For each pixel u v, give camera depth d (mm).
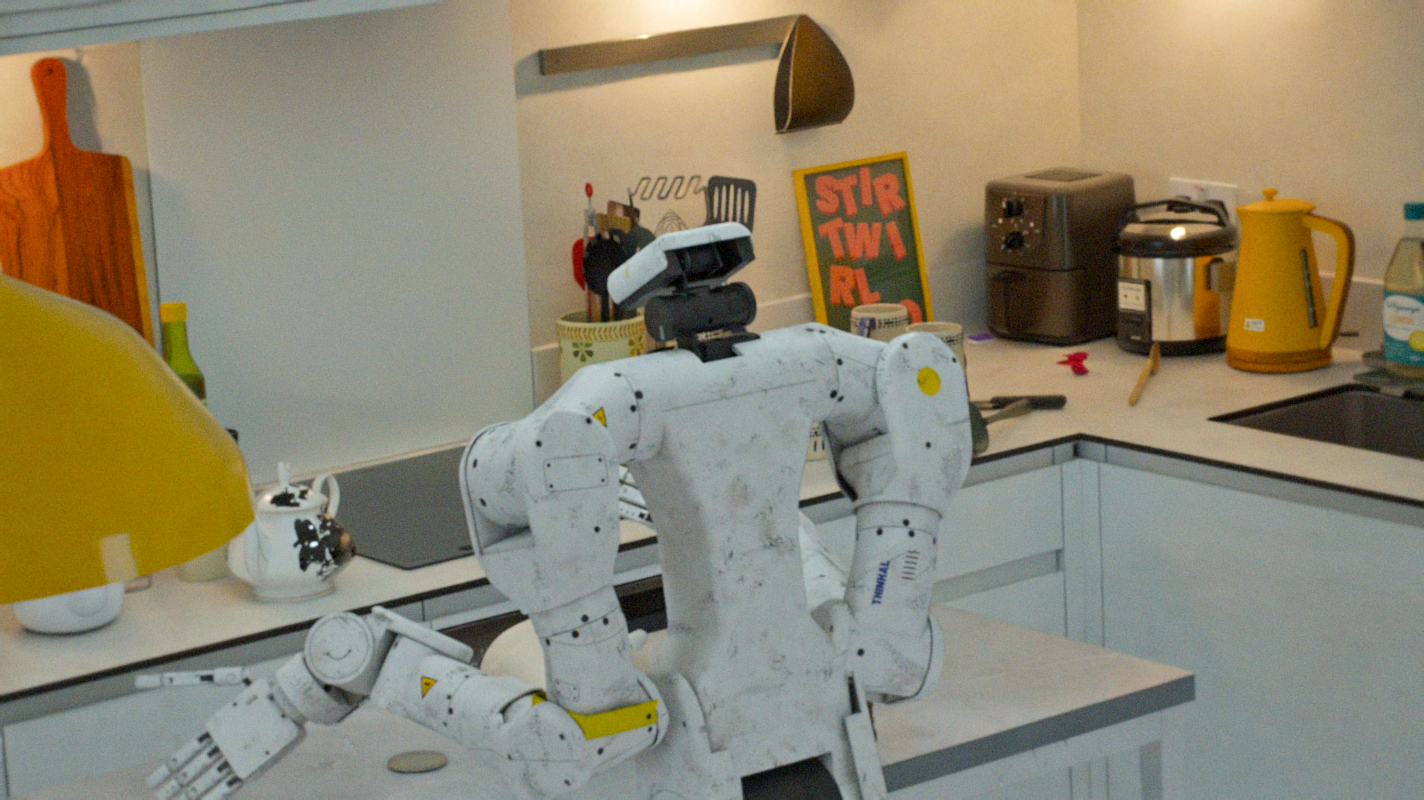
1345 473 4867
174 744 4325
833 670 3683
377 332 5216
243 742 3799
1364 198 5592
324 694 3776
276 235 5087
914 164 5836
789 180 5675
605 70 5421
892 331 5270
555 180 5389
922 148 5842
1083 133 6054
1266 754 5033
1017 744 4135
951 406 3726
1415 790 4825
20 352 1858
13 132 4817
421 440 5289
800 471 3654
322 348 5160
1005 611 5171
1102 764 5301
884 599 3698
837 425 3773
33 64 4818
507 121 5311
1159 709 4271
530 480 3441
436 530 4788
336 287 5161
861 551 3709
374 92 5158
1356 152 5589
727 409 3599
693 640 3636
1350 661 4878
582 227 5432
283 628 4377
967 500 5095
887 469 3711
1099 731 4229
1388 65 5510
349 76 5128
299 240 5112
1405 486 4779
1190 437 5123
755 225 5643
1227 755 5094
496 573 3520
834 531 4945
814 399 3664
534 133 5354
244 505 1932
